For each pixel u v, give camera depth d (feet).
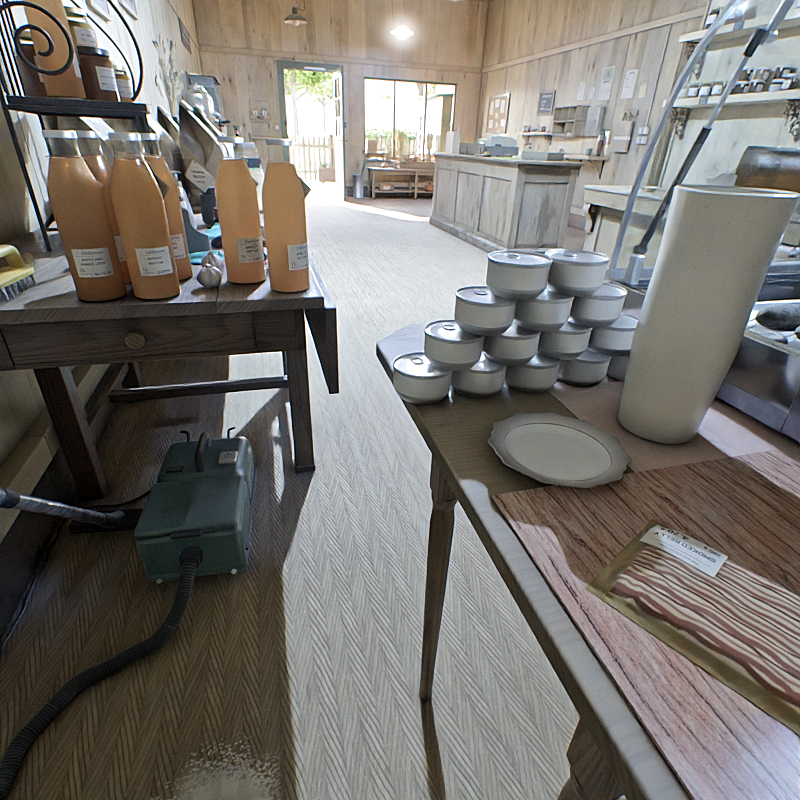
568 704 3.376
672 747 0.980
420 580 4.281
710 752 0.975
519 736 3.182
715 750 0.978
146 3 12.663
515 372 2.353
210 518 3.953
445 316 10.772
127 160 2.698
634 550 1.446
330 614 3.944
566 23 22.306
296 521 4.880
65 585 4.100
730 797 0.908
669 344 1.812
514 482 1.755
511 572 1.398
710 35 2.218
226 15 26.052
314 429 6.424
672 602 1.241
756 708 1.055
